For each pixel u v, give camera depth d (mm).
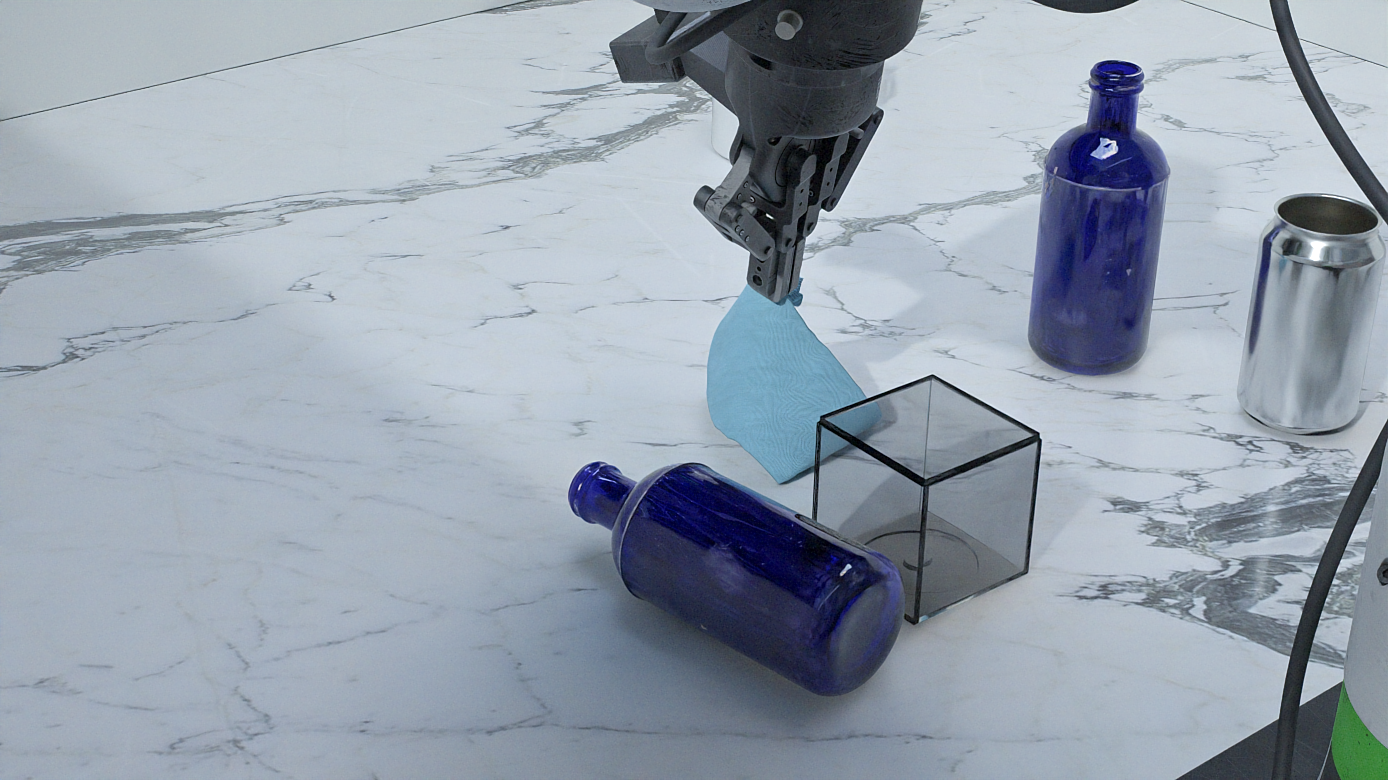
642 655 1015
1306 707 910
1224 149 1583
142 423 1201
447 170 1524
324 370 1259
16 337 1289
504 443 1188
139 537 1098
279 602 1049
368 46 1747
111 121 1595
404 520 1116
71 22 1598
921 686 998
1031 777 941
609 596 1058
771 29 990
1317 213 1208
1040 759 952
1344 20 1762
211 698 980
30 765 936
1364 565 745
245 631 1027
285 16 1710
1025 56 1752
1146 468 1176
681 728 967
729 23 901
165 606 1044
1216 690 999
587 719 971
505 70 1703
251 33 1696
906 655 1019
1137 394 1250
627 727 967
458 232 1432
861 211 1473
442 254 1401
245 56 1700
